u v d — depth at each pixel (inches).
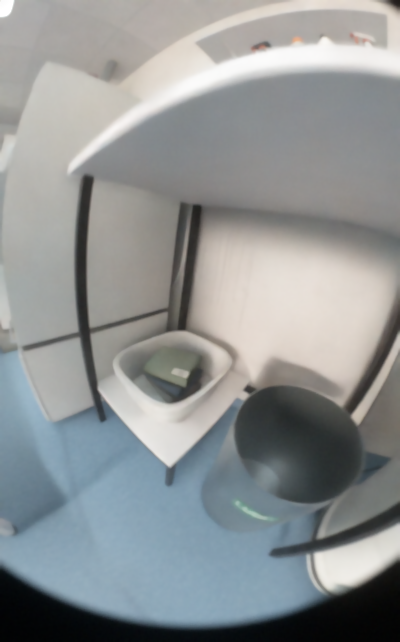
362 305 17.20
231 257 28.46
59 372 19.37
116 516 9.51
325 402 13.75
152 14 15.11
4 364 25.20
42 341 18.12
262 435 17.89
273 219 23.54
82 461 15.34
